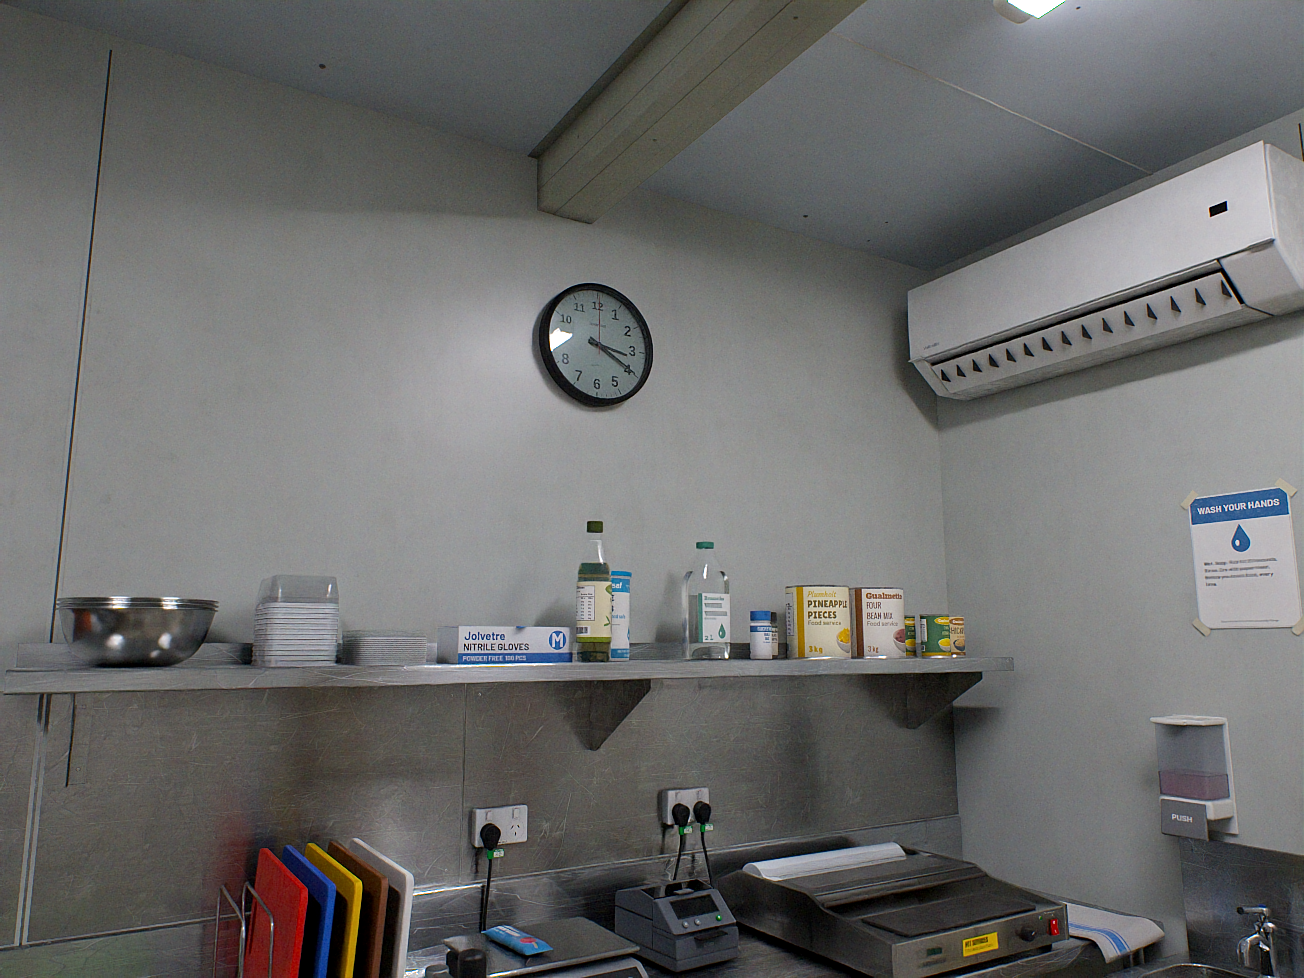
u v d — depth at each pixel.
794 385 2.619
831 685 2.534
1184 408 2.253
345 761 1.857
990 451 2.728
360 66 1.924
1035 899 2.068
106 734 1.655
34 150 1.726
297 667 1.556
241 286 1.883
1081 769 2.402
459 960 1.176
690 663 1.957
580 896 2.050
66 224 1.736
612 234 2.370
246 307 1.882
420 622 1.976
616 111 1.942
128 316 1.768
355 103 2.055
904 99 2.047
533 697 2.082
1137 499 2.335
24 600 1.621
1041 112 2.098
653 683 2.247
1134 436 2.355
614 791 2.153
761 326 2.586
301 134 1.990
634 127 1.905
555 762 2.088
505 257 2.203
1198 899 2.120
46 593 1.639
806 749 2.459
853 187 2.438
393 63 1.914
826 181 2.406
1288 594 2.024
